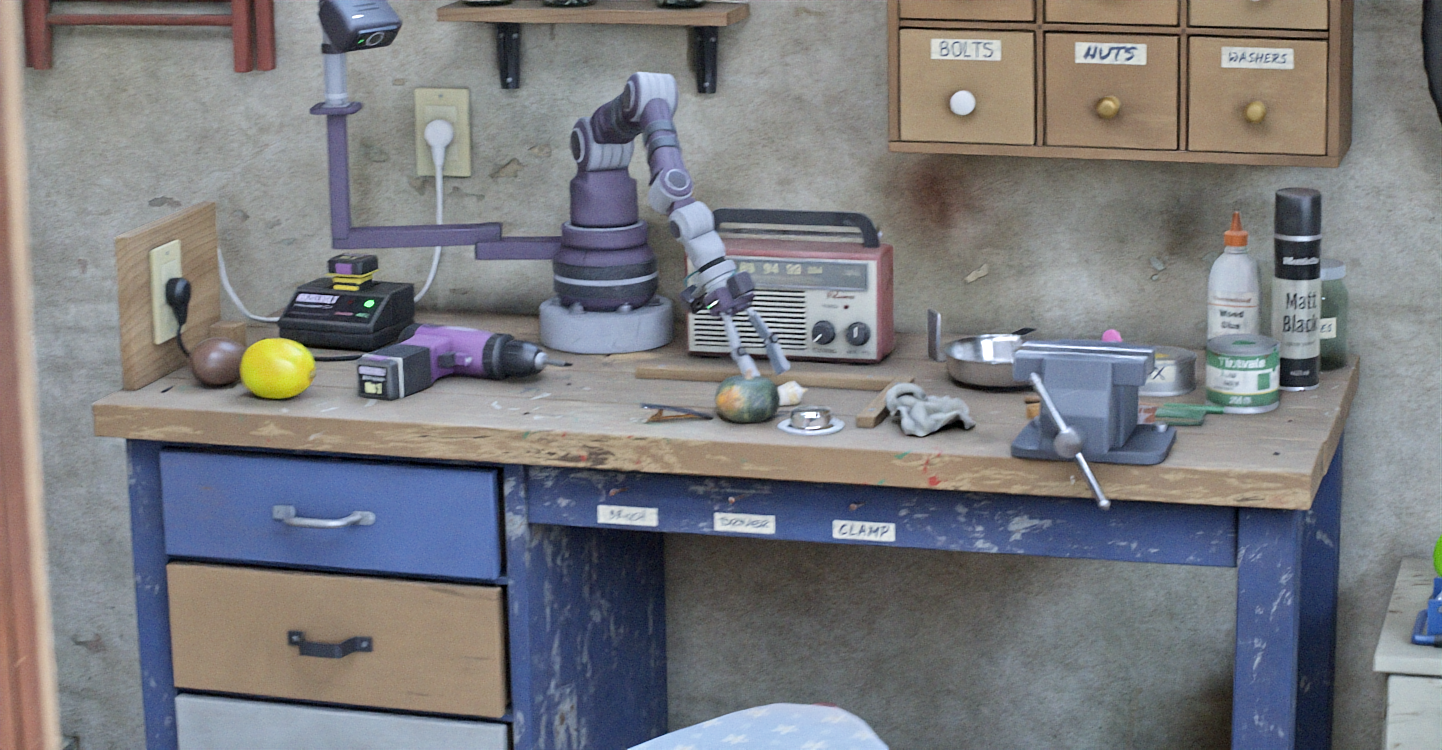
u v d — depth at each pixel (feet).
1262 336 12.078
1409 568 12.829
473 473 12.093
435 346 12.642
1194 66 12.266
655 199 12.325
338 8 12.927
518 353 12.579
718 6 13.202
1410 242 12.754
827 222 12.871
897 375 12.658
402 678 12.373
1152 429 11.517
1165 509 11.413
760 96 13.437
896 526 11.729
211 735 12.687
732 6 13.193
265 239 14.259
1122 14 12.306
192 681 12.659
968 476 11.453
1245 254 12.569
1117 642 13.487
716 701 14.093
